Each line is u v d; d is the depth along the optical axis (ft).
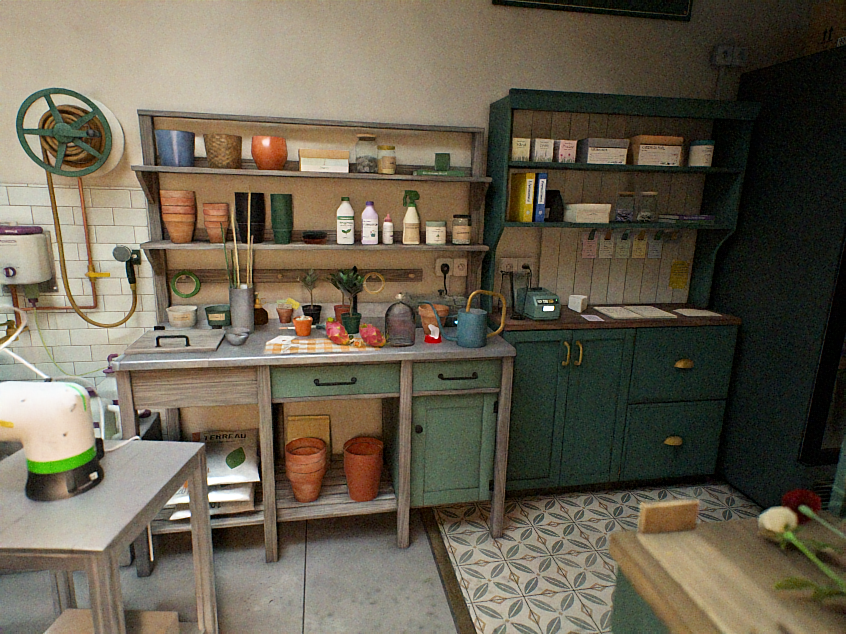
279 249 7.371
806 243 7.553
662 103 7.695
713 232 8.880
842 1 7.539
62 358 7.833
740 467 8.814
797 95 7.662
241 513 7.123
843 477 3.148
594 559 7.251
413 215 7.841
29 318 7.627
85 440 4.168
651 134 8.674
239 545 7.353
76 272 7.601
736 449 8.886
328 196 8.039
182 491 6.923
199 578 5.217
